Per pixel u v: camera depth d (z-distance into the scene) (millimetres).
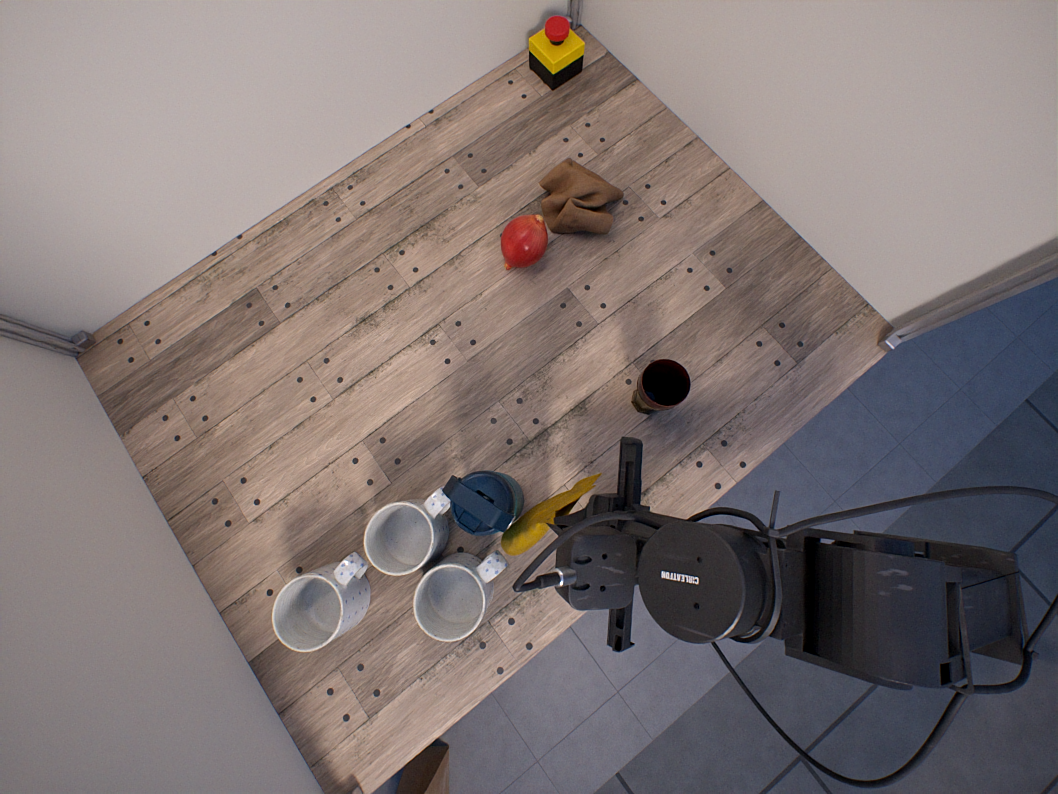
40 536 468
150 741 430
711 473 639
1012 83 410
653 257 712
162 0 455
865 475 1441
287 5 528
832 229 661
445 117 777
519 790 1271
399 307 702
